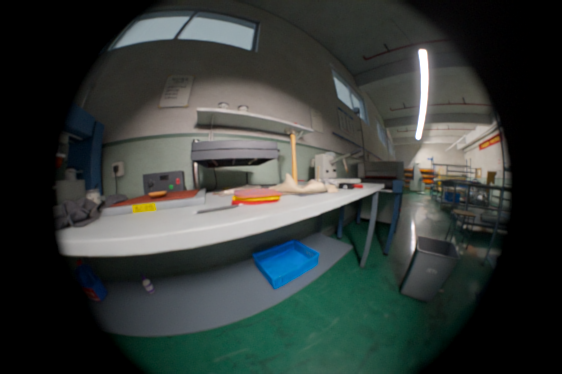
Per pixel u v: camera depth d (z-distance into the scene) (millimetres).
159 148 512
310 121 1218
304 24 869
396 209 878
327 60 1421
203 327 282
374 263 889
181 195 299
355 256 1072
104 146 231
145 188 377
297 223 1225
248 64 736
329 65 1451
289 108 1043
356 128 1980
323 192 429
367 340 252
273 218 208
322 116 1337
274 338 377
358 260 998
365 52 1215
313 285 793
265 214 207
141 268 423
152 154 488
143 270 431
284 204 278
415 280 390
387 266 789
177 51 352
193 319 306
